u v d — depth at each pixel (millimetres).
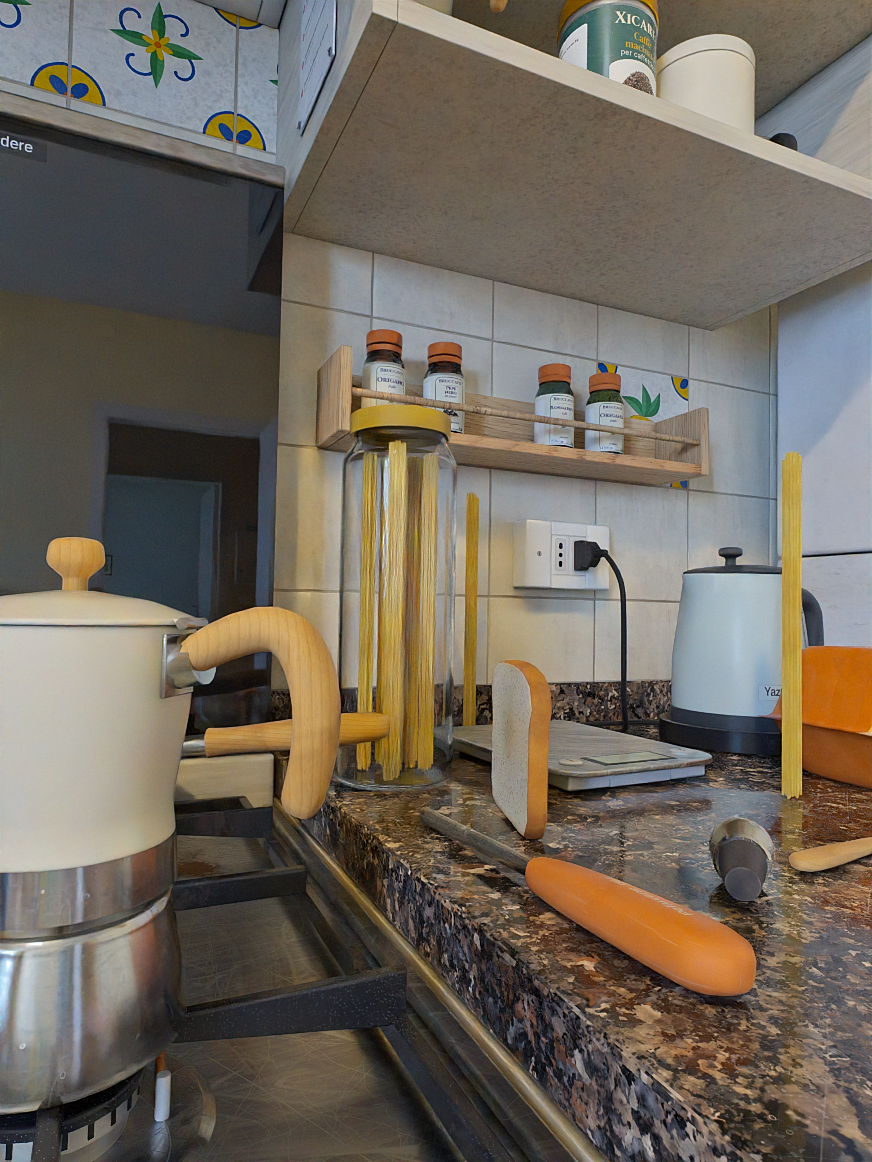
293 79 682
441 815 432
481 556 836
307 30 622
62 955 219
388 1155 242
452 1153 244
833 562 870
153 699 235
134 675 228
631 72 617
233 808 623
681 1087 203
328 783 234
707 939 247
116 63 689
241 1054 296
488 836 426
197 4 721
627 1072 218
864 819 478
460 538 826
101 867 224
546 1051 256
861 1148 181
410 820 456
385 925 399
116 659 224
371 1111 263
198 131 719
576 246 768
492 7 613
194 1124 252
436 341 820
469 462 818
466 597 742
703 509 977
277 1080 280
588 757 560
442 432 555
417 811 476
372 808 482
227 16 733
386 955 368
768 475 1029
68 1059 214
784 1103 197
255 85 743
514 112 565
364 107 562
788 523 533
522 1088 268
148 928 239
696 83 672
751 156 613
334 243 771
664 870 375
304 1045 302
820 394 893
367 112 568
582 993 252
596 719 873
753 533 1013
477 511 742
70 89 674
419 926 359
